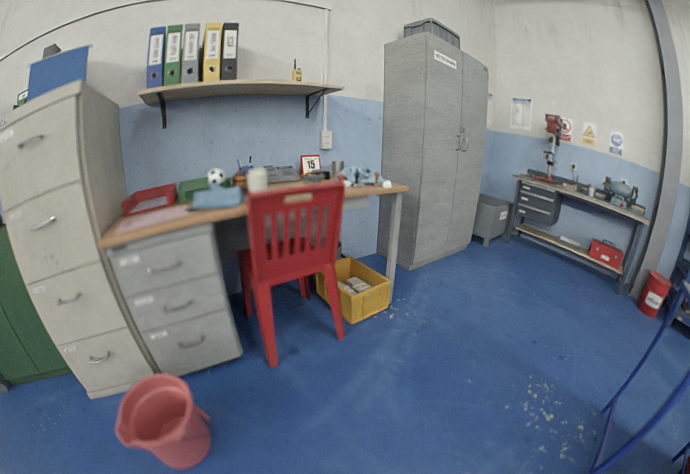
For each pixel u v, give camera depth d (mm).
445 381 1057
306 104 1473
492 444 733
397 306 1604
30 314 573
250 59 1165
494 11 2018
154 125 1027
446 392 1000
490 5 1954
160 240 739
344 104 1621
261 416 888
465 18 1850
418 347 1271
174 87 814
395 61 1542
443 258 2255
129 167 1027
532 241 2752
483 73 1665
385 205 2080
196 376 1026
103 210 701
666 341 865
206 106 1154
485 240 2518
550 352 1127
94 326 692
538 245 2635
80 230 577
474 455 707
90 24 482
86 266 625
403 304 1624
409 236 1931
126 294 711
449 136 1689
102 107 630
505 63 2291
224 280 1618
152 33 628
